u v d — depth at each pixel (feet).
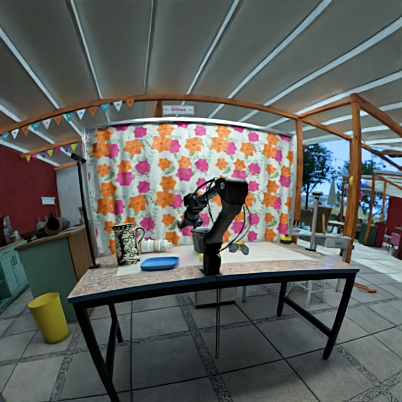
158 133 3.366
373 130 7.072
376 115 4.882
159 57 3.931
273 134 3.747
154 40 2.908
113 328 4.883
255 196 4.619
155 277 2.909
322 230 7.069
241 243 4.071
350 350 4.959
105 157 3.383
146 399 4.012
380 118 4.963
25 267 5.352
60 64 2.931
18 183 10.370
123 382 4.398
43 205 15.172
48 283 5.861
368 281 9.759
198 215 3.118
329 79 4.175
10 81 2.632
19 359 5.047
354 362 4.566
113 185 3.763
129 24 2.025
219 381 4.381
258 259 3.614
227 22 2.075
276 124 10.517
